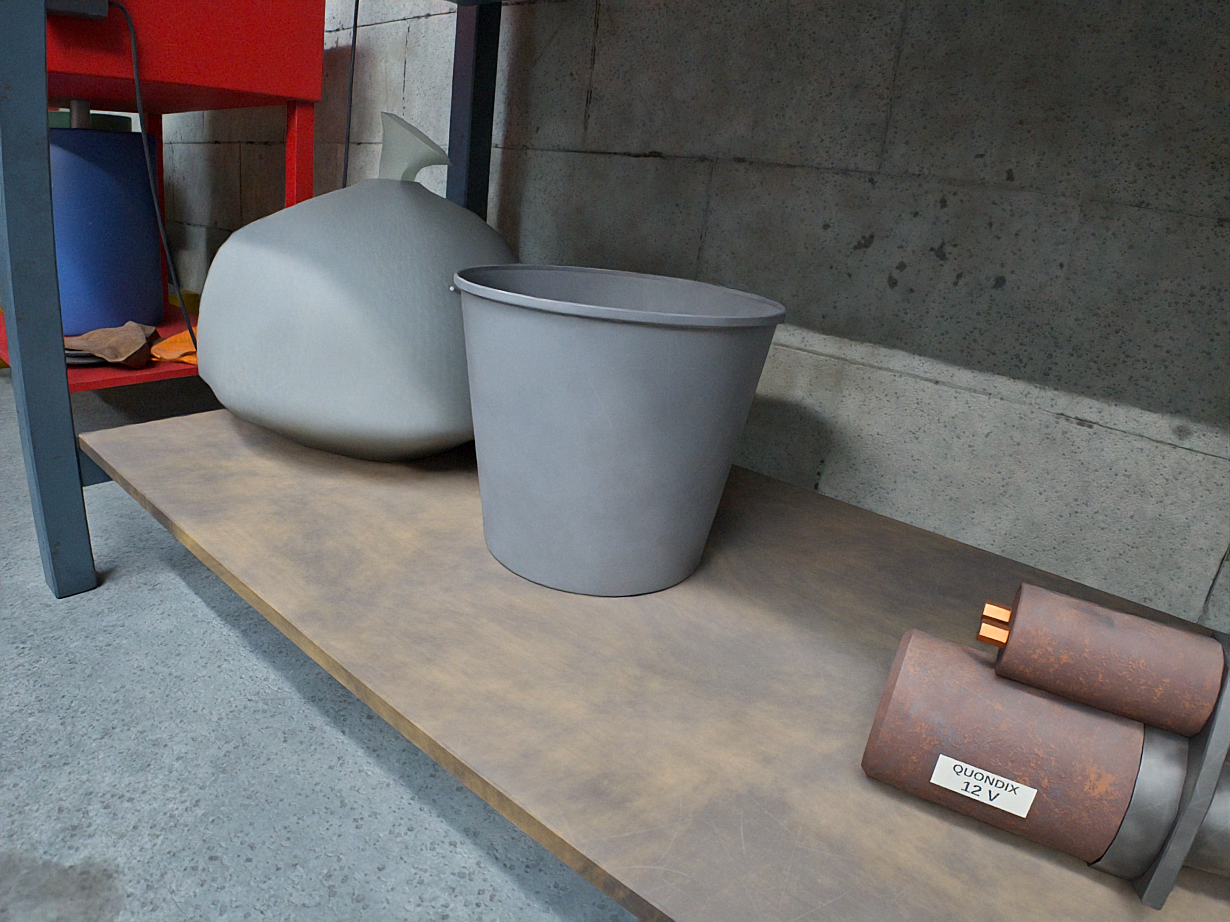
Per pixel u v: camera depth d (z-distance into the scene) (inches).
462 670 18.40
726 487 32.46
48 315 28.25
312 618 19.76
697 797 15.10
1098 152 26.58
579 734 16.62
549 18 41.95
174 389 63.51
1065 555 30.37
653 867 13.29
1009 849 14.17
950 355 31.97
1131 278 26.81
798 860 13.69
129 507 41.25
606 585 22.27
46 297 27.99
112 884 19.03
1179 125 24.58
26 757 22.79
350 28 54.10
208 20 41.44
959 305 31.29
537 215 45.59
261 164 65.78
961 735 13.80
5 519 37.95
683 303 27.23
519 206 46.39
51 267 27.81
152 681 27.57
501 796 14.80
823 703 18.52
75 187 50.40
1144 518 28.09
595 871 13.38
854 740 17.23
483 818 23.49
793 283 36.02
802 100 33.74
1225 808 12.02
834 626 22.18
